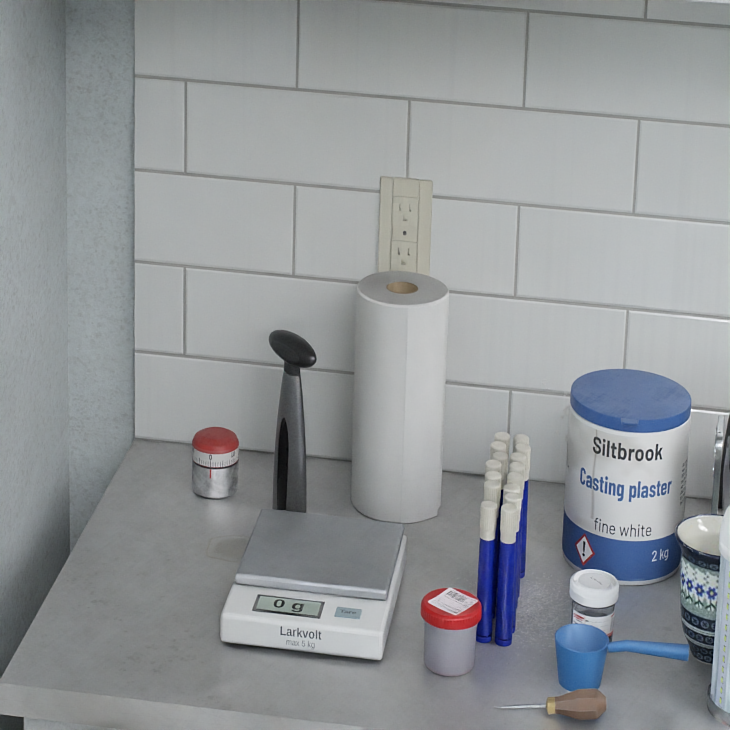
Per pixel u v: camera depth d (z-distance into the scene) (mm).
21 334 2672
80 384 2912
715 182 2696
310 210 2783
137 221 2821
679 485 2574
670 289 2739
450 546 2651
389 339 2642
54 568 2899
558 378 2790
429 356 2655
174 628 2438
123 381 2902
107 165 2829
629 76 2679
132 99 2802
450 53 2705
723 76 2662
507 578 2410
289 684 2337
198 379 2864
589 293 2756
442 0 2690
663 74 2672
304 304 2816
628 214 2723
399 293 2666
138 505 2717
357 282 2798
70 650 2383
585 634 2383
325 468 2840
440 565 2604
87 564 2568
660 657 2425
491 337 2790
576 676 2339
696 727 2293
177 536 2644
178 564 2578
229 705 2293
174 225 2815
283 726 2279
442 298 2659
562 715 2303
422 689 2340
